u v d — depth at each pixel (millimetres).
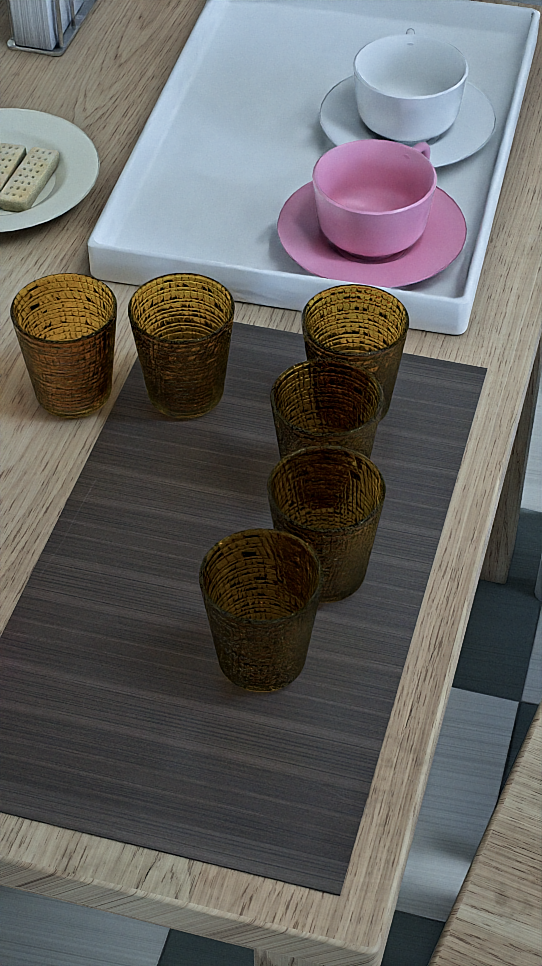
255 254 1362
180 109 1499
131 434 1230
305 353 1288
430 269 1319
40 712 1064
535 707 1983
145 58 1564
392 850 998
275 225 1387
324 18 1598
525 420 1902
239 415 1243
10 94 1526
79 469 1209
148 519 1174
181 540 1161
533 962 1269
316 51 1560
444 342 1299
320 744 1047
